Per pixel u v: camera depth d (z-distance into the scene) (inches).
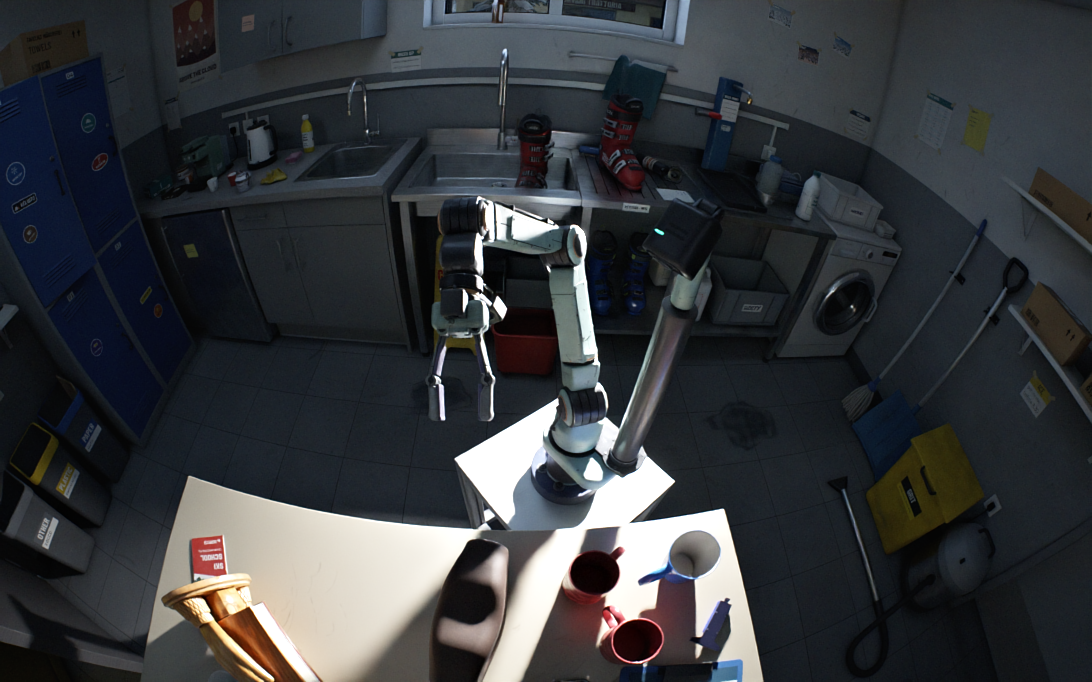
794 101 67.30
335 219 57.88
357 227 59.19
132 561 28.78
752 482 60.30
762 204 62.03
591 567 24.44
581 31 60.60
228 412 58.83
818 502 56.03
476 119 70.95
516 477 36.82
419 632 19.27
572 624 21.04
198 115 58.81
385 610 20.03
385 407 66.98
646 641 19.59
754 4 54.49
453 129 70.65
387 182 55.75
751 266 82.93
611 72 63.84
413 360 76.12
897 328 67.37
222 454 51.86
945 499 35.65
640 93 64.94
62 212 23.74
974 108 37.14
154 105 51.94
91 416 33.87
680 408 72.61
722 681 16.72
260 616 13.82
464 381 73.64
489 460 37.96
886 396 68.95
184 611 10.79
